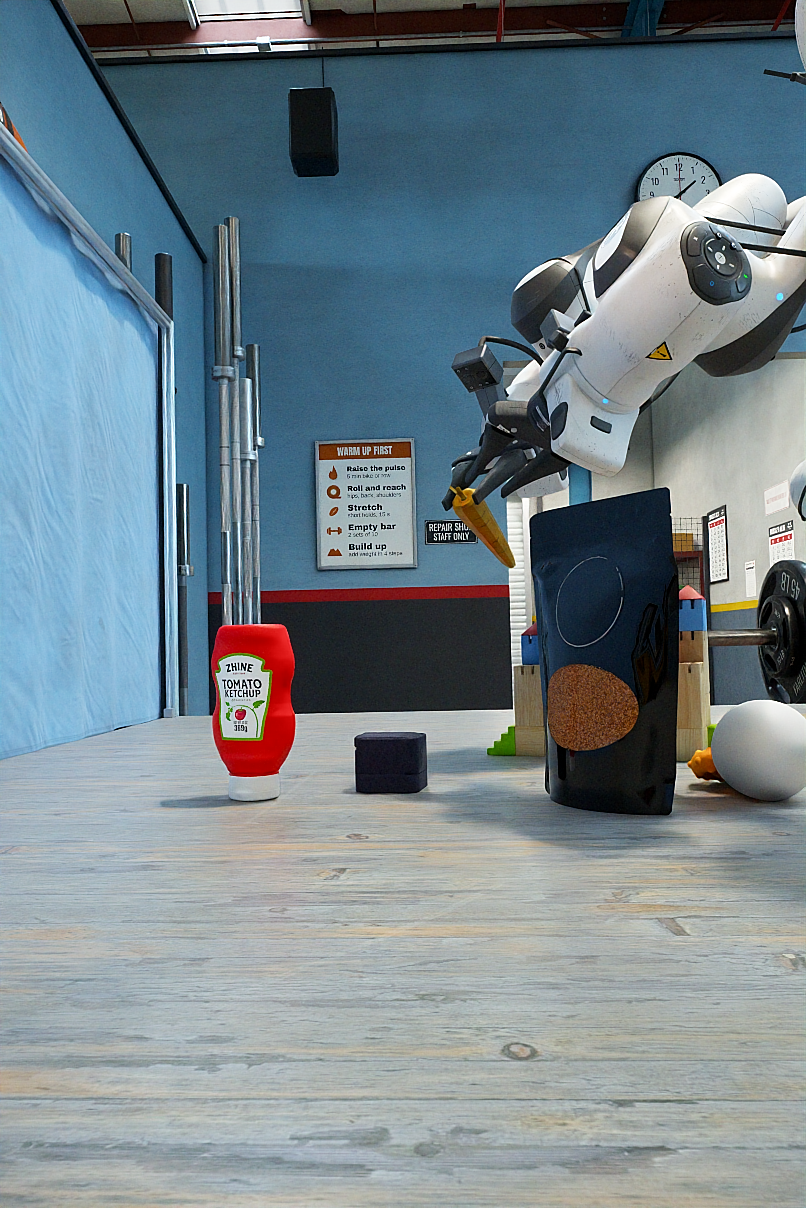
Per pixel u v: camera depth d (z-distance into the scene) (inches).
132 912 18.49
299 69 185.12
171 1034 12.58
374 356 182.07
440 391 181.40
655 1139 9.66
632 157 182.50
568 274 40.13
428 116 183.98
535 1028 12.50
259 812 29.38
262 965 15.23
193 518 170.95
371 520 180.23
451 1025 12.66
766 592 111.64
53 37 109.41
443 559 179.88
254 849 24.01
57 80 110.31
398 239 183.00
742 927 16.62
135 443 67.27
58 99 110.48
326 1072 11.35
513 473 39.18
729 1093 10.59
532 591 403.90
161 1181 9.11
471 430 180.88
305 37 292.95
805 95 182.14
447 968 14.88
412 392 181.54
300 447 181.63
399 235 183.04
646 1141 9.62
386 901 18.85
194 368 174.61
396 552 179.82
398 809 29.32
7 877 21.64
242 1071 11.43
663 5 290.12
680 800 29.73
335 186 183.83
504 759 41.16
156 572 72.54
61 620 53.83
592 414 30.62
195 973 14.93
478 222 182.73
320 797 32.01
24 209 50.40
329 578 180.31
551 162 182.89
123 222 134.06
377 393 181.71
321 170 176.50
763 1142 9.55
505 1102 10.51
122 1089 11.04
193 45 293.57
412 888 19.80
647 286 27.73
